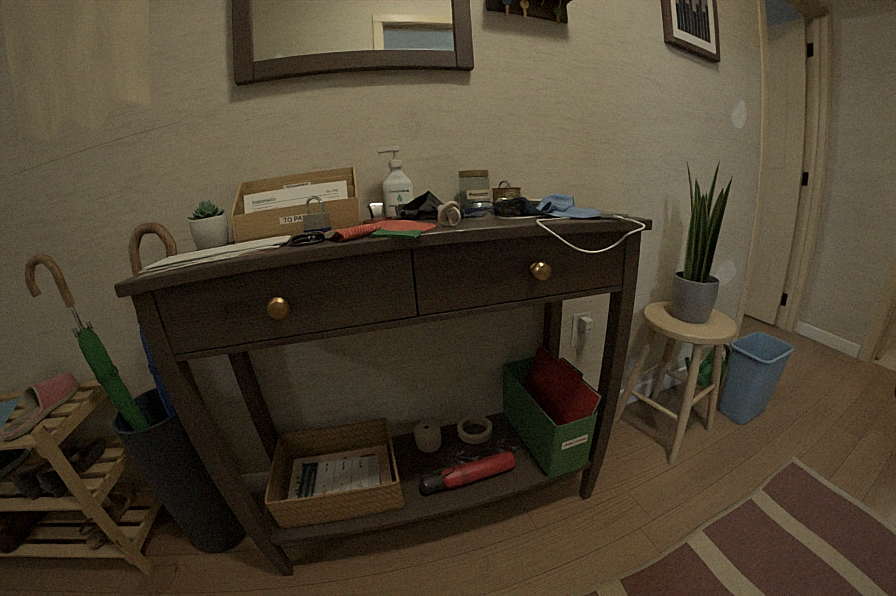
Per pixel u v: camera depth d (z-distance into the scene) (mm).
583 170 890
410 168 767
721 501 767
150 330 411
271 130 645
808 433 907
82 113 473
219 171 639
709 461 921
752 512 694
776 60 1314
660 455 993
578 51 763
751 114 1006
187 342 440
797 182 1447
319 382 883
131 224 604
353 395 925
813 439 873
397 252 494
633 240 604
